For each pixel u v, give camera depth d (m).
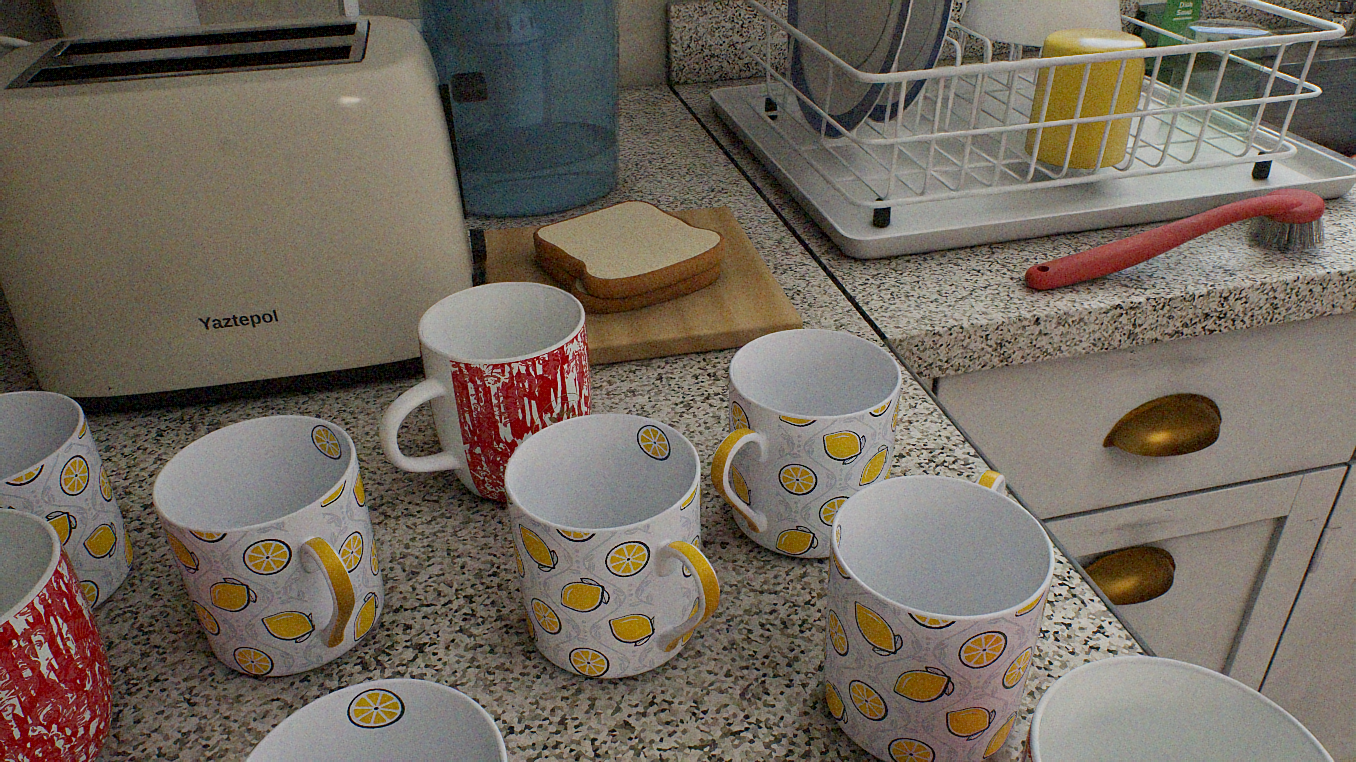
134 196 0.556
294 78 0.551
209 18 1.048
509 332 0.572
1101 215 0.803
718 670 0.444
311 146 0.563
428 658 0.454
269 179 0.566
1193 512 0.881
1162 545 0.906
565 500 0.475
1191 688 0.324
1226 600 0.970
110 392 0.611
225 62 0.596
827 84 0.903
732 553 0.507
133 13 0.885
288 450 0.475
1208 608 0.970
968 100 1.020
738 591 0.485
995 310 0.710
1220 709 0.322
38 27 0.985
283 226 0.580
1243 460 0.862
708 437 0.591
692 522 0.420
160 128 0.543
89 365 0.601
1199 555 0.926
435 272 0.624
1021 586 0.408
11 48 0.913
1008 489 0.546
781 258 0.788
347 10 0.764
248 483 0.476
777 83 1.103
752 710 0.426
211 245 0.577
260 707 0.433
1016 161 0.887
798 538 0.492
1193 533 0.896
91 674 0.393
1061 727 0.332
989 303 0.719
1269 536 0.936
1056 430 0.792
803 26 0.981
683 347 0.665
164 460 0.585
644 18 1.151
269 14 1.059
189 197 0.562
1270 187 0.828
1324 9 1.331
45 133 0.535
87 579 0.474
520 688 0.439
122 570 0.495
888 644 0.367
